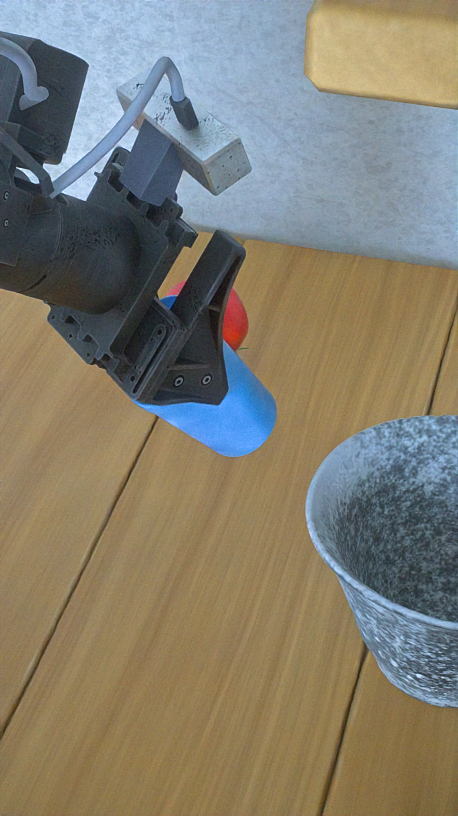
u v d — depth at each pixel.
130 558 1.024
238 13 1.250
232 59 1.273
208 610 0.989
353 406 1.158
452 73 0.365
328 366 1.197
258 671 0.949
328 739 0.908
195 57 1.280
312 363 1.200
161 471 1.094
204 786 0.880
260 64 1.270
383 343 1.223
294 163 1.312
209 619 0.982
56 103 0.819
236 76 1.281
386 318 1.250
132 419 1.140
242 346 1.215
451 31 0.361
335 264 1.311
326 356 1.207
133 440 1.121
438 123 1.261
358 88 0.373
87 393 1.163
